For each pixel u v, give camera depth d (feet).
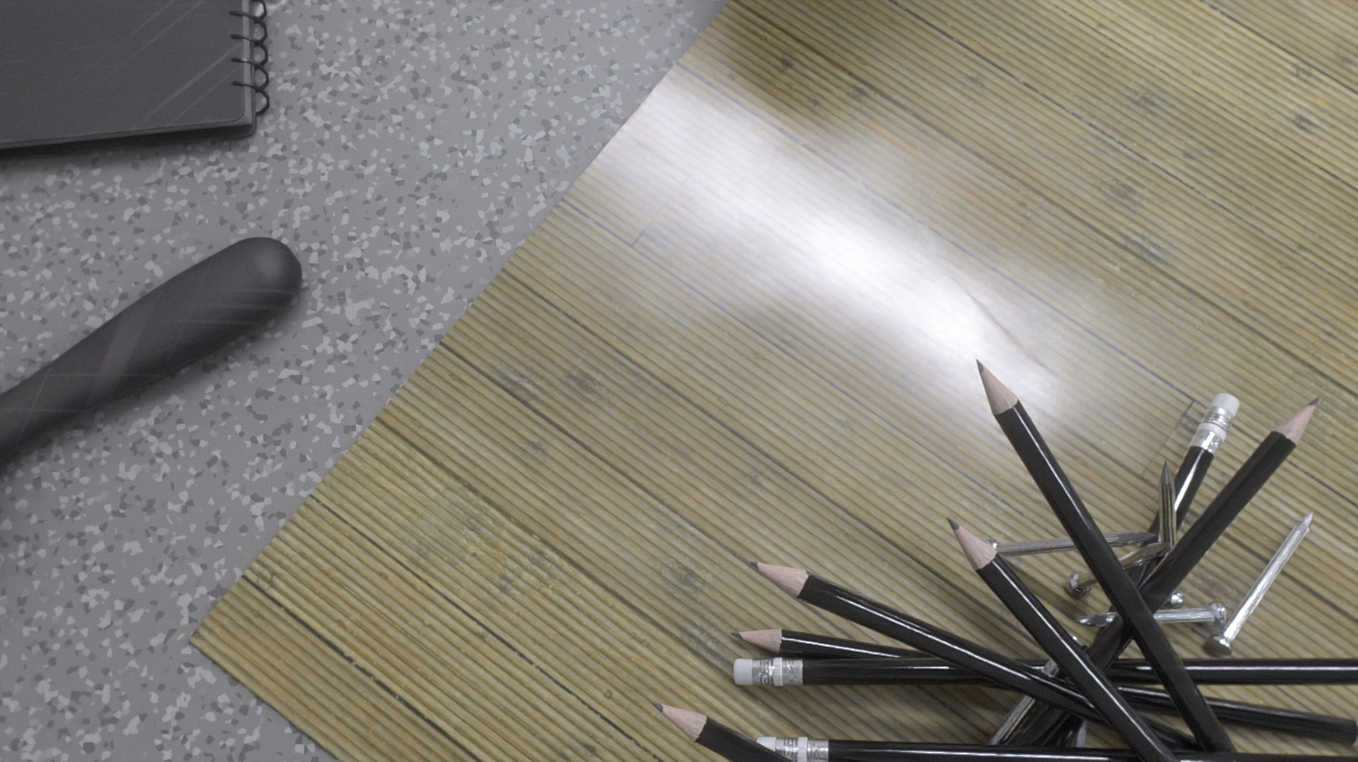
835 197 1.264
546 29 1.317
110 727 1.143
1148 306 1.233
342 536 1.182
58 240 1.262
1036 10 1.315
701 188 1.267
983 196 1.263
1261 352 1.221
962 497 1.187
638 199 1.265
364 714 1.141
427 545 1.179
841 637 1.155
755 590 1.167
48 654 1.160
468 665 1.151
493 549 1.178
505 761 1.130
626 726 1.137
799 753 1.064
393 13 1.323
